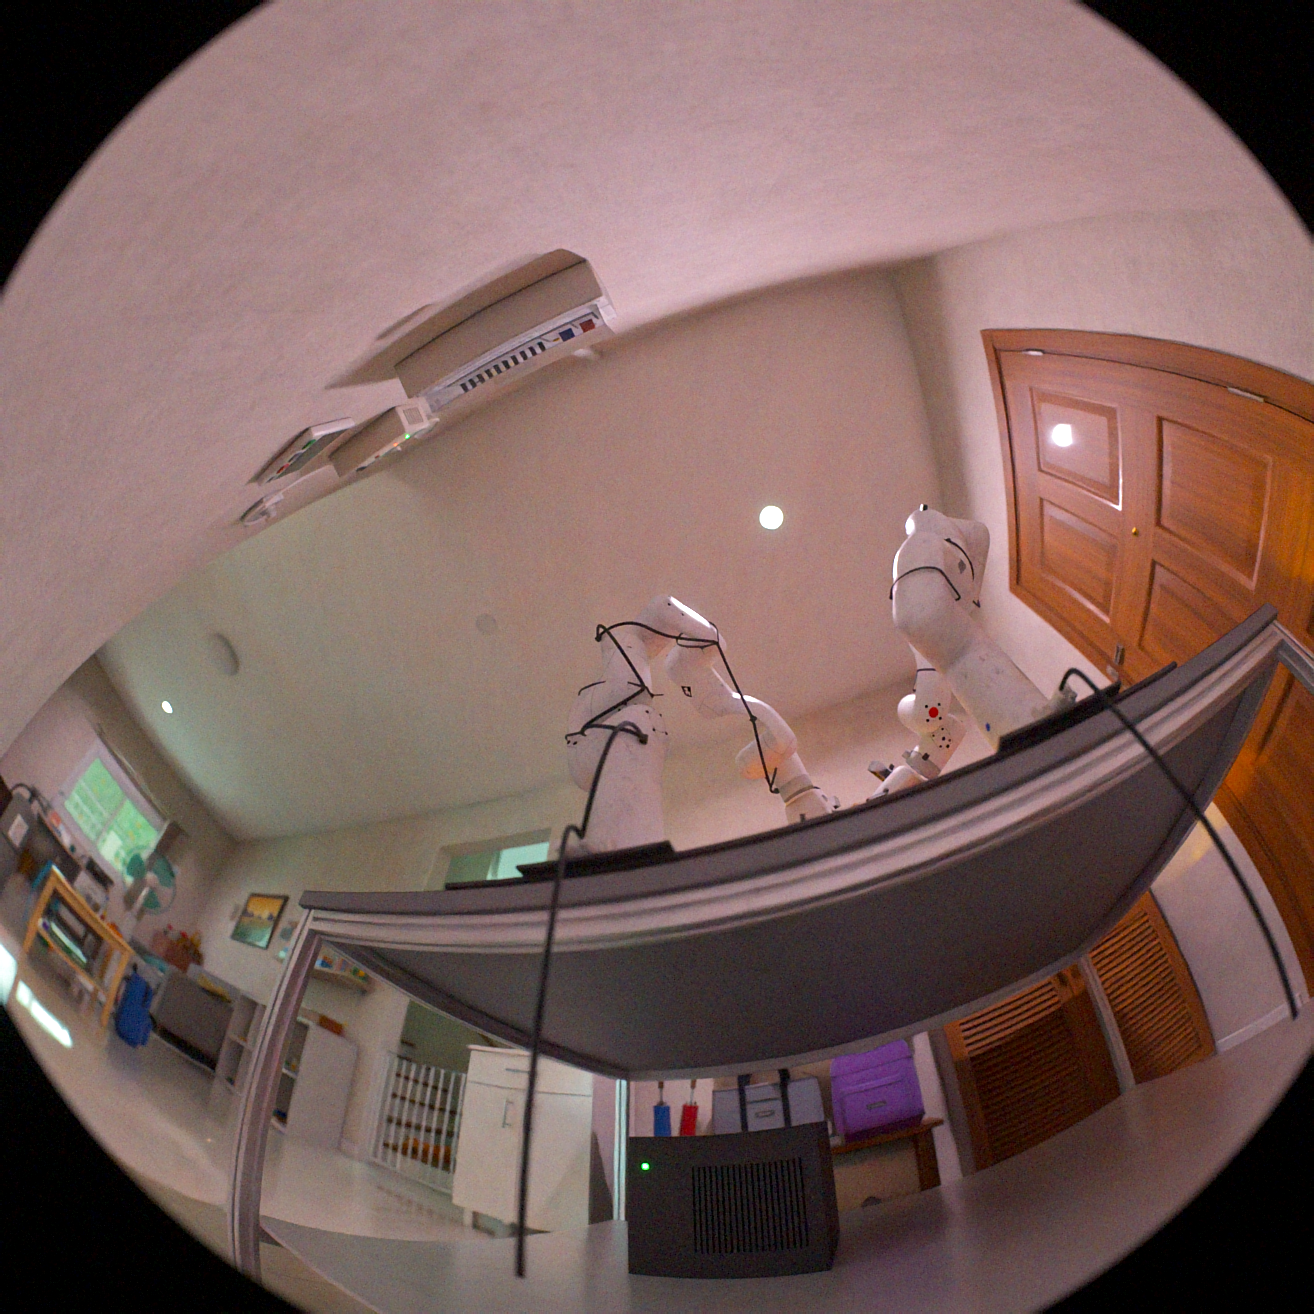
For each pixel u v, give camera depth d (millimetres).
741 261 882
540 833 2822
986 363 1258
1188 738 348
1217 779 383
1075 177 268
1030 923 574
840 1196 713
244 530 981
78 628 348
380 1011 1837
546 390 1849
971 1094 716
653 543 2247
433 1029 2735
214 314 171
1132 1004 623
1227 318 249
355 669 2599
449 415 1532
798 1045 892
